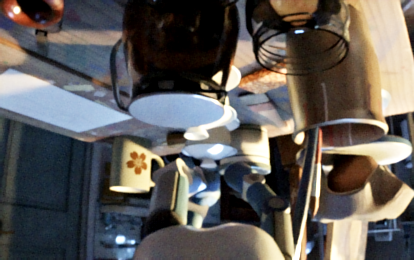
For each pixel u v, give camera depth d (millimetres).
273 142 1610
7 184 2081
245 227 144
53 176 2398
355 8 323
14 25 351
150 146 827
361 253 1087
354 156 511
